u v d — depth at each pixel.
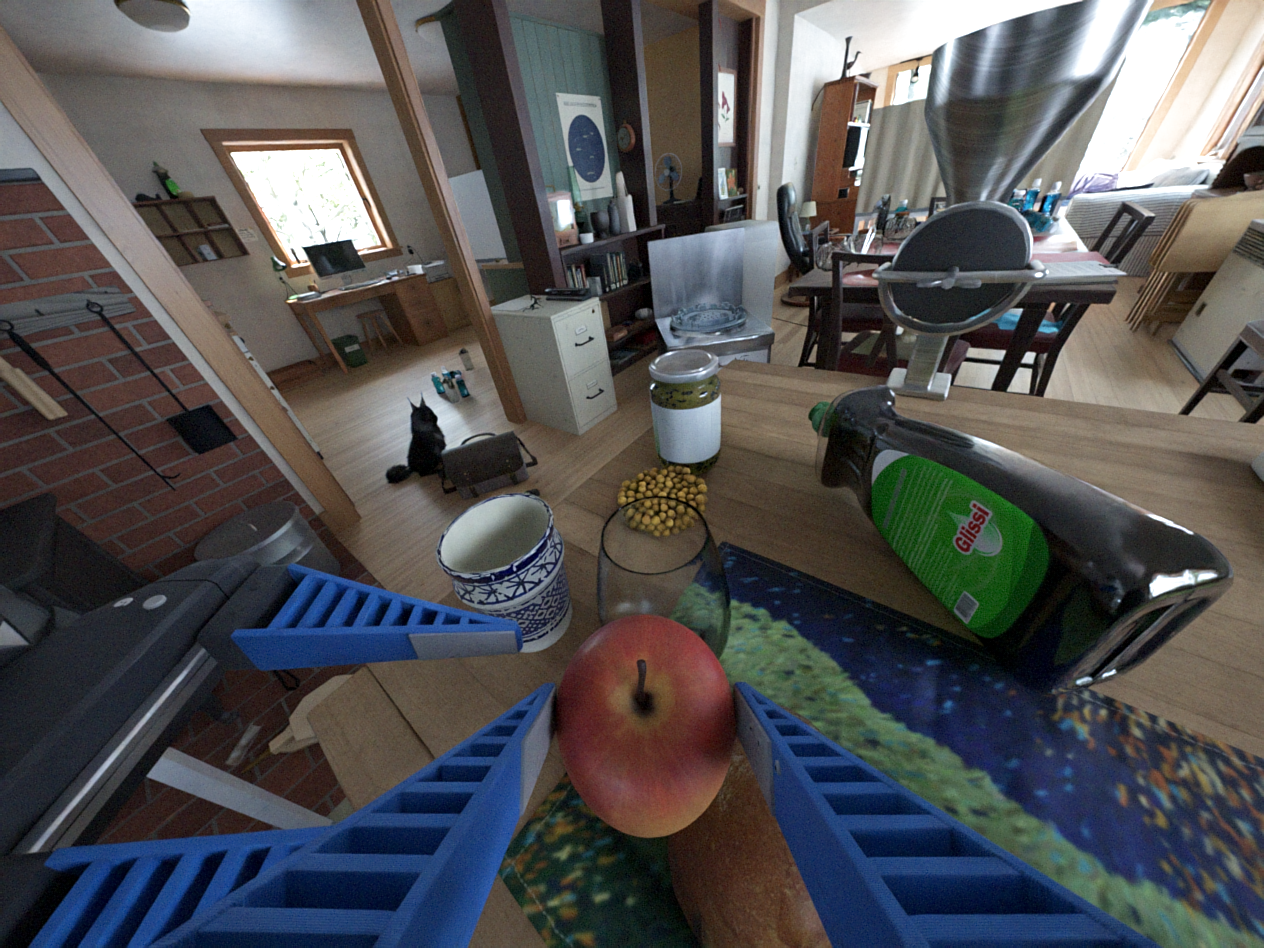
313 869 0.063
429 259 4.975
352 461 2.478
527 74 2.170
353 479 2.292
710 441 0.399
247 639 0.142
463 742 0.102
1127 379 2.095
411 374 3.793
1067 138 2.864
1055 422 0.424
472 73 1.988
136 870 0.092
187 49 2.699
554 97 2.333
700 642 0.142
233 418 1.473
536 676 0.269
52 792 0.106
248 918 0.054
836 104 4.004
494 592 0.229
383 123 4.237
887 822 0.071
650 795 0.110
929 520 0.258
